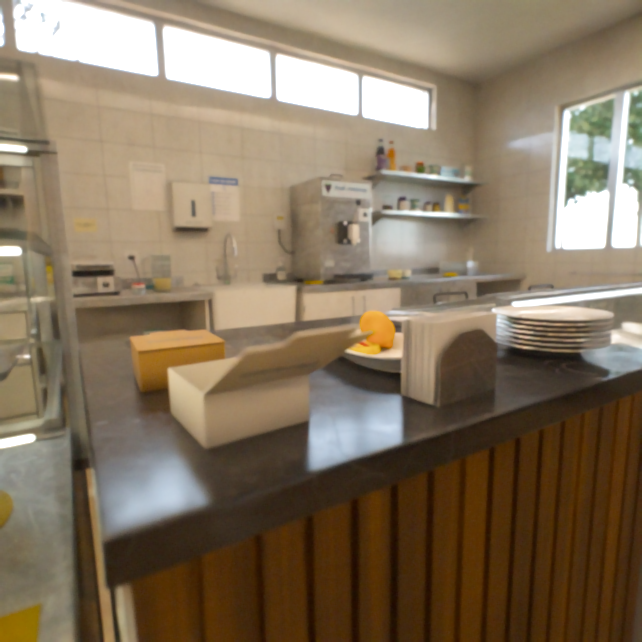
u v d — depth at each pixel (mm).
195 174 2861
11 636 407
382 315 782
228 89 2907
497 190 4039
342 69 3427
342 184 2915
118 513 304
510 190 3922
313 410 502
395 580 474
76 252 2558
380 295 3003
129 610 331
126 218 2677
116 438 432
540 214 3697
